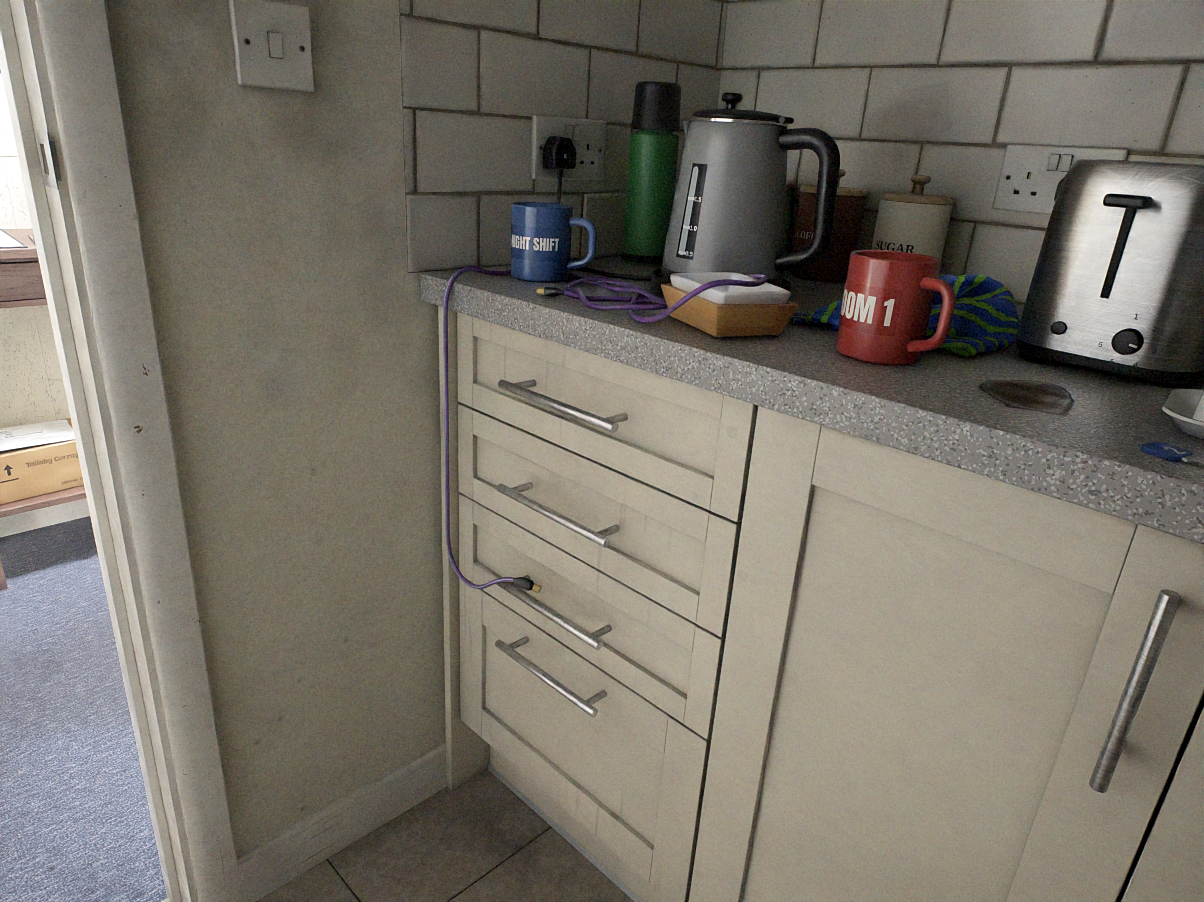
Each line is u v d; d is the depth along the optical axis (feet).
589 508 3.292
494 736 4.230
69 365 2.820
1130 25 3.157
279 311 3.127
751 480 2.632
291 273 3.115
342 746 4.044
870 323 2.397
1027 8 3.389
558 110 3.777
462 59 3.344
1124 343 2.349
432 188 3.428
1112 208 2.344
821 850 2.815
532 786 4.479
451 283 3.332
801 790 2.818
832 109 4.093
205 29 2.657
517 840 4.320
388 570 3.909
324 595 3.686
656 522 3.031
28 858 4.042
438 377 3.769
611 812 3.656
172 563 3.081
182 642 3.209
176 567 3.097
